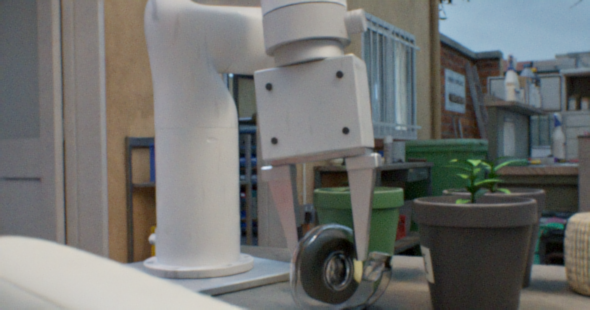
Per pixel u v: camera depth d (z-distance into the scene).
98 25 2.651
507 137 3.344
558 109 5.656
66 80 2.751
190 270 0.670
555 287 0.647
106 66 2.688
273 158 0.542
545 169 2.909
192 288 0.624
